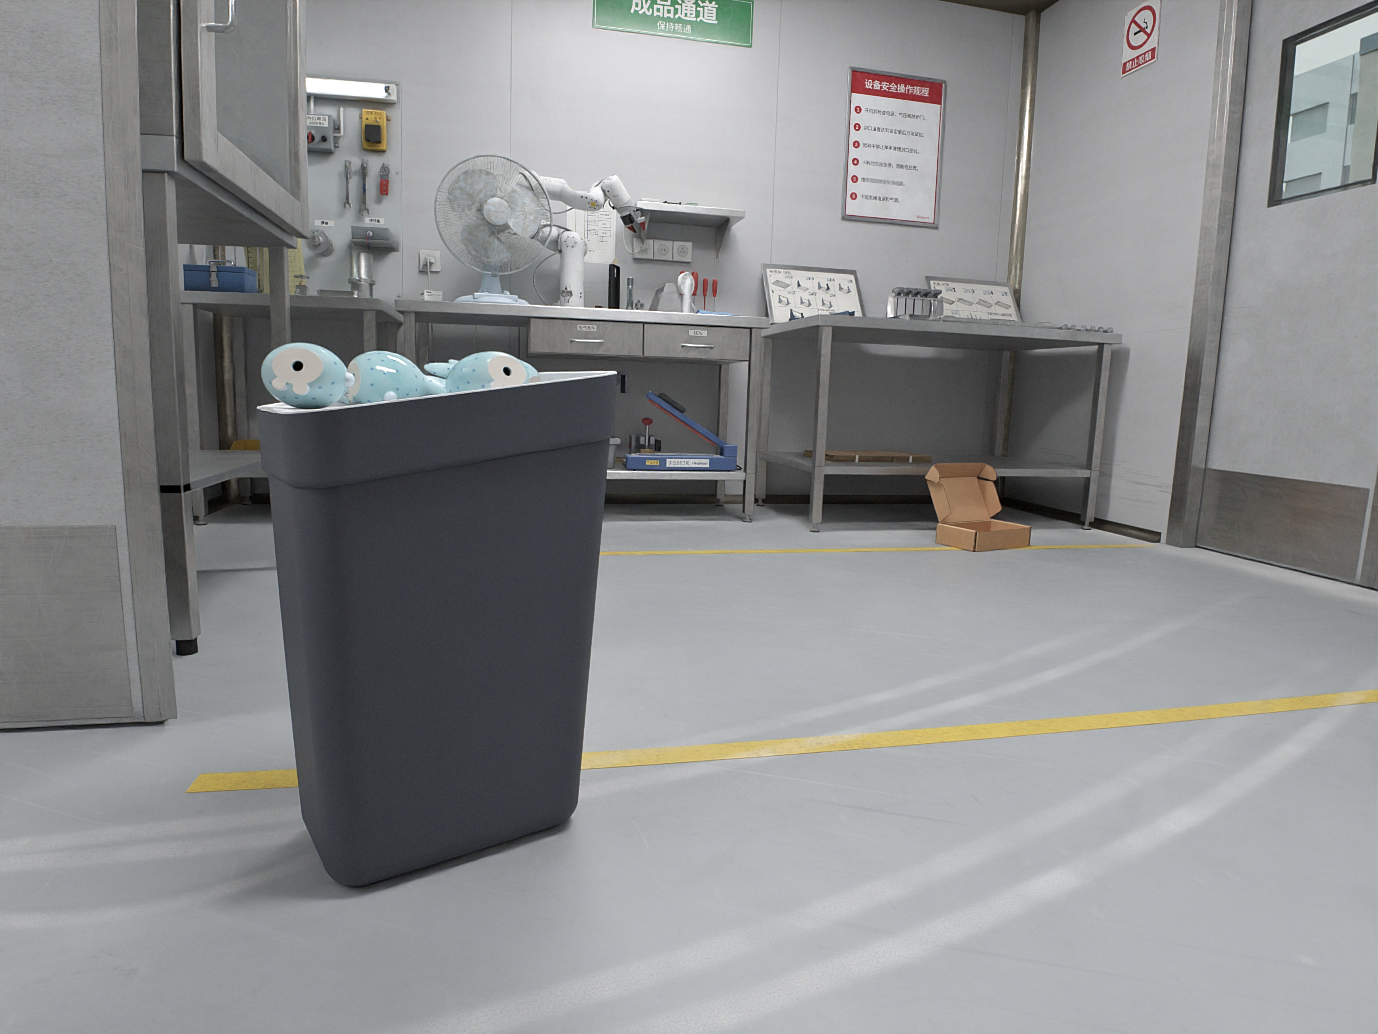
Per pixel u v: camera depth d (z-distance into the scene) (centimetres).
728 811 96.6
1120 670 152.2
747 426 312.7
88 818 88.5
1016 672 149.8
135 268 103.3
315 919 73.7
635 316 292.9
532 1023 62.5
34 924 70.2
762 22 342.5
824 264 366.0
